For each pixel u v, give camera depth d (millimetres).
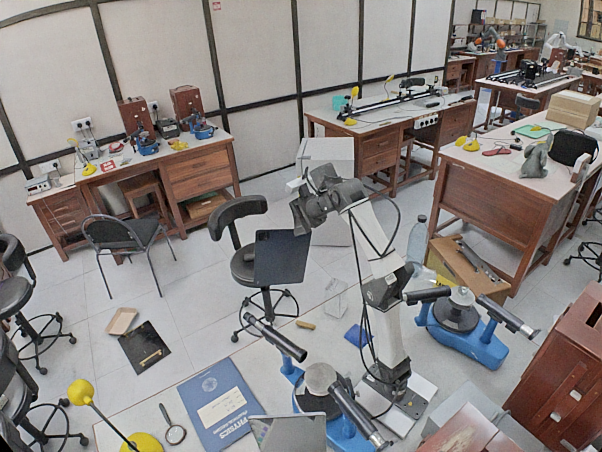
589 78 5650
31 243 2982
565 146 2116
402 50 4605
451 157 2308
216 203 3162
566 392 645
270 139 4049
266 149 4081
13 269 1681
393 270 716
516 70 4919
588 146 1996
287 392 957
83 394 710
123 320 2303
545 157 1873
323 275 2607
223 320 2280
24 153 2635
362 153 2967
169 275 2697
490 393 903
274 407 919
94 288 2593
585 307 679
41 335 2181
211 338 2156
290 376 916
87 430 1623
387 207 3405
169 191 2807
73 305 2435
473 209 2371
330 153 2531
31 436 1543
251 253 1860
